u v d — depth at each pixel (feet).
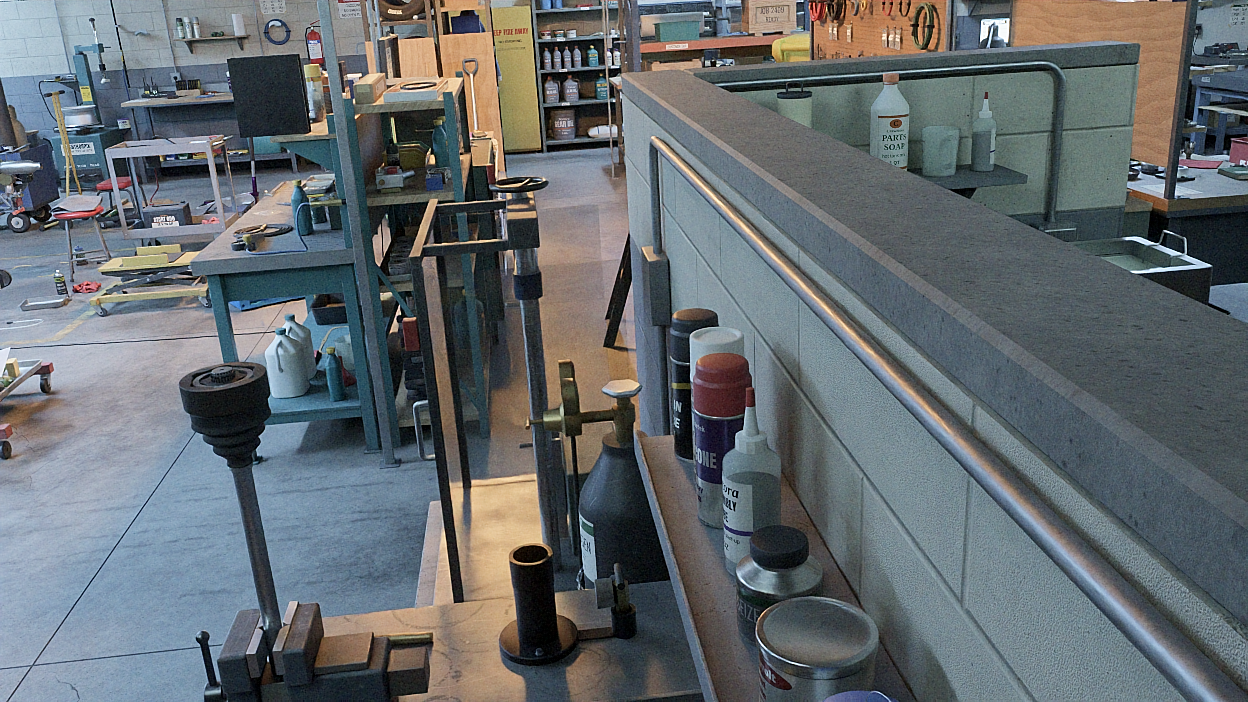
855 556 3.030
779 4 31.234
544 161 38.233
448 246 6.434
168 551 12.244
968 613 2.230
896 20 19.907
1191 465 1.443
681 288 6.044
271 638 4.450
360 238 13.099
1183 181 14.490
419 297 6.292
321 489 13.570
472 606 5.465
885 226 2.876
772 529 2.867
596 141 40.307
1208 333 1.932
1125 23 14.062
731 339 3.566
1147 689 1.569
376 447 14.578
